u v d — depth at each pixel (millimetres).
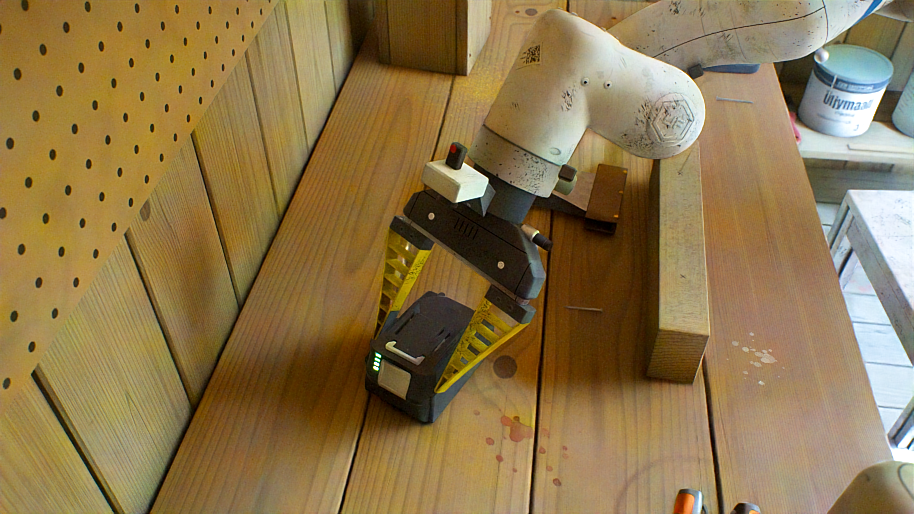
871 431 692
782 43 646
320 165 974
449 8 1061
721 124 1038
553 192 897
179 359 678
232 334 774
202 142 682
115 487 590
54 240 447
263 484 655
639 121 599
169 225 635
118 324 571
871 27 2076
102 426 562
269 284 824
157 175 560
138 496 627
